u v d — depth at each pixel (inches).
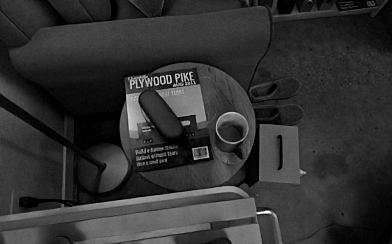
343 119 54.78
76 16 32.68
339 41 60.74
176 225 14.86
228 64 37.99
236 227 14.87
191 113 31.20
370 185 50.65
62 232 14.66
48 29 31.67
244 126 27.86
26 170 36.91
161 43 31.98
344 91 56.79
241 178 50.68
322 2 57.21
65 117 50.42
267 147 43.10
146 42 31.74
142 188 49.82
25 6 29.53
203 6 41.40
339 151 52.64
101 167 48.82
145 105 29.79
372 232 48.03
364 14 63.24
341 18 62.76
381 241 41.30
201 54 33.48
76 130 53.15
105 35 31.29
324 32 61.44
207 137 30.31
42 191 40.27
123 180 49.44
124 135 30.45
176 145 29.96
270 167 42.09
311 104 55.72
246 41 32.84
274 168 42.05
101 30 31.39
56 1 30.29
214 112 31.50
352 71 58.34
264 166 42.12
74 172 50.55
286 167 42.13
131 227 14.79
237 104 31.87
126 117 31.13
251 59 36.88
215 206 15.21
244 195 15.89
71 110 45.38
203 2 41.79
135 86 32.17
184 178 29.03
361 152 52.65
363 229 48.17
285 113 52.17
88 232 14.68
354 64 58.91
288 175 41.74
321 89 56.85
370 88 57.11
